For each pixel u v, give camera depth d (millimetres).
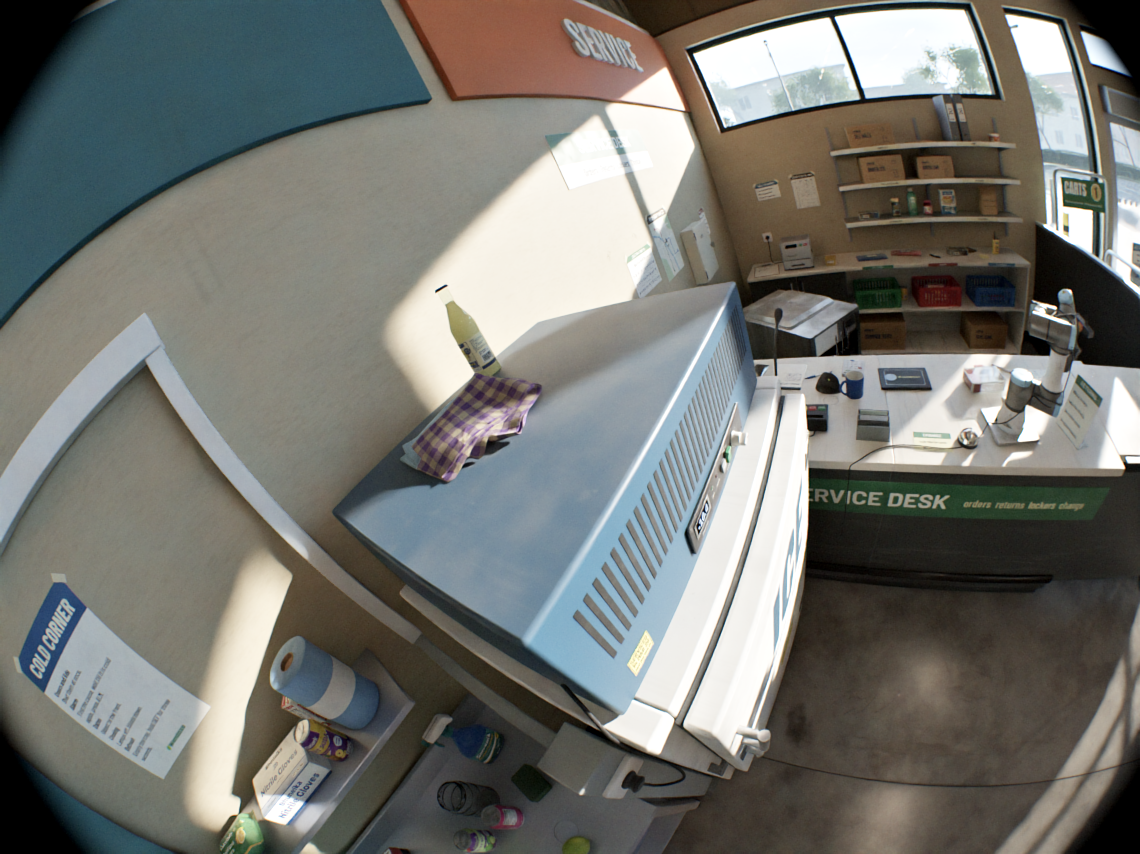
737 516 575
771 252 2917
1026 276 1331
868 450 1057
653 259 1773
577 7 1204
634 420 448
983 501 821
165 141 273
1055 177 785
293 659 477
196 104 292
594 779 397
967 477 830
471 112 883
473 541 389
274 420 587
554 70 1112
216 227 439
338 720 495
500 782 715
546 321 1026
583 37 1226
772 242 2850
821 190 2302
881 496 1090
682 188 2143
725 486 638
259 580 543
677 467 463
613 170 1489
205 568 455
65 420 212
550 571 314
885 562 1262
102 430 297
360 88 582
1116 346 577
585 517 351
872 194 2067
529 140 1083
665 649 450
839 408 1268
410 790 688
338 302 679
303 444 637
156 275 358
